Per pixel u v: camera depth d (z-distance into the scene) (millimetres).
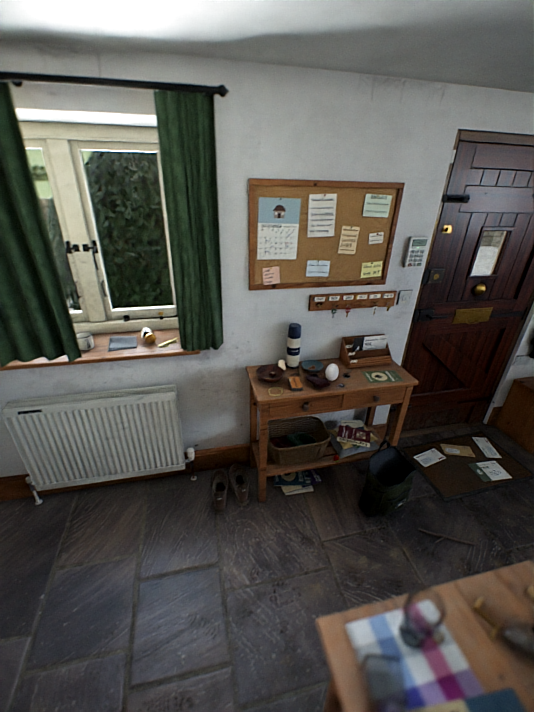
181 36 1086
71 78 1157
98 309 1937
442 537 1852
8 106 1173
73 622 1467
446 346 2301
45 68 1185
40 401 1715
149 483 2163
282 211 1594
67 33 1071
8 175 1236
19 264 1388
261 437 1795
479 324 2272
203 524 1911
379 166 1608
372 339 1979
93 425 1796
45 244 1404
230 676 1317
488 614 884
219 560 1733
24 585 1596
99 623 1467
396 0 839
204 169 1380
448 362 2378
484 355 2457
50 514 1944
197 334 1717
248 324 1849
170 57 1249
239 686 1292
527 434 2479
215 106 1353
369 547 1810
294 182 1539
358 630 847
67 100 1241
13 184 1247
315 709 1237
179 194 1391
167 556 1744
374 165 1601
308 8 892
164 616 1499
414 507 2042
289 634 1448
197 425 2099
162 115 1263
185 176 1382
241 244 1637
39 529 1857
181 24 1001
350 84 1421
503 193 1853
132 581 1629
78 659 1354
